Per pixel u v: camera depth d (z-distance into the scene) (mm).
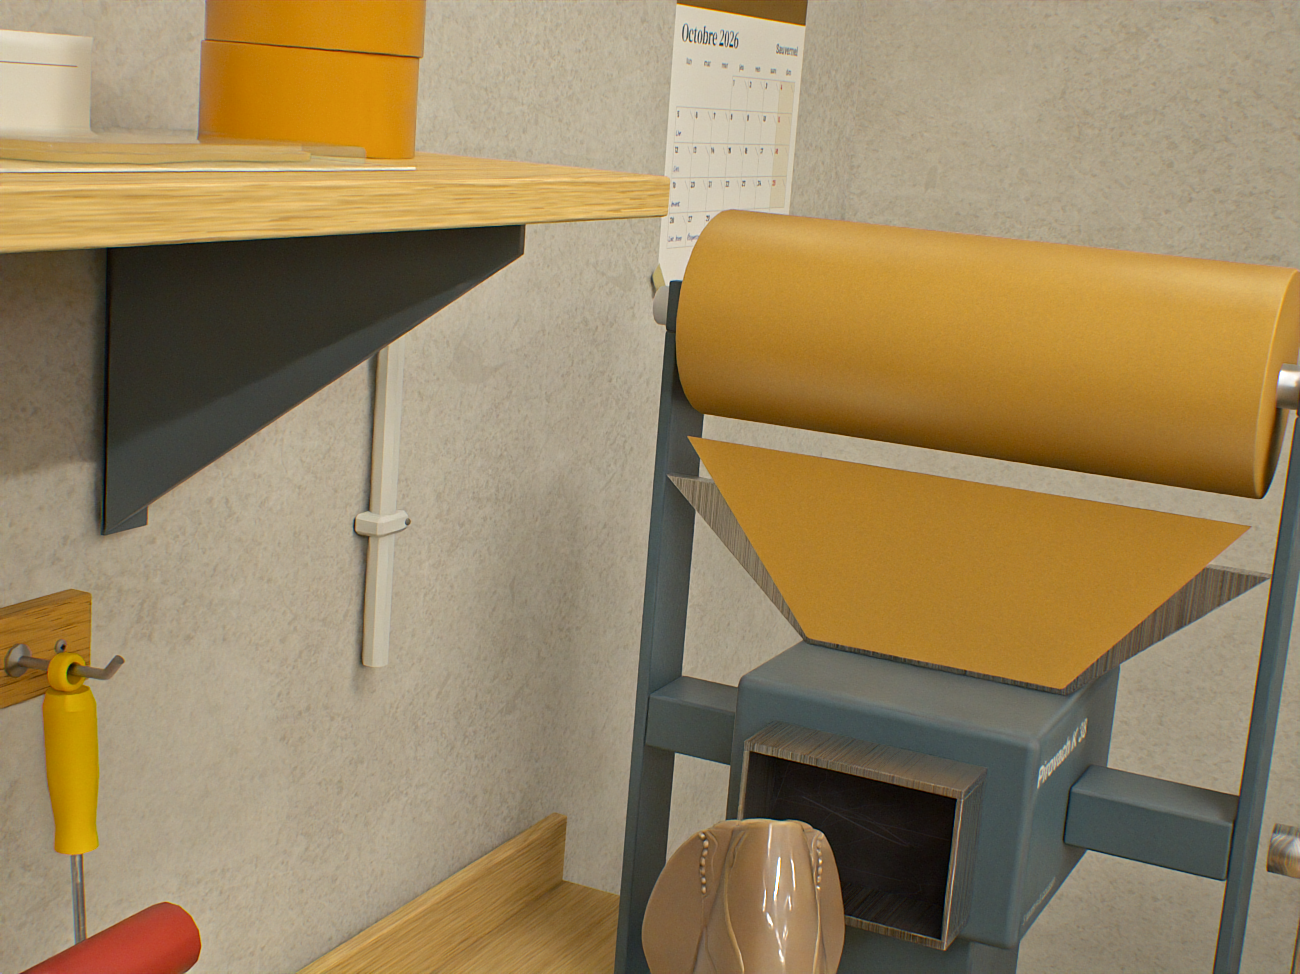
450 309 1382
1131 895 2062
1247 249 1910
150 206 622
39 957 1093
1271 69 1875
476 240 933
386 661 1339
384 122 910
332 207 712
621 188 921
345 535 1306
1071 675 1246
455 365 1401
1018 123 1989
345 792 1358
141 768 1148
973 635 1271
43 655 1032
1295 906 1988
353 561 1320
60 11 991
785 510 1316
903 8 2024
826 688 1229
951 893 1147
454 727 1485
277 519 1233
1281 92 1874
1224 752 1996
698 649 1906
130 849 1151
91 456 1065
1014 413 1208
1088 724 1287
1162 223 1942
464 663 1483
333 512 1289
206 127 912
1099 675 1242
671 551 1385
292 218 691
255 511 1210
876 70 2046
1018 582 1252
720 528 1343
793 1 1858
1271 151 1886
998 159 2004
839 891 1092
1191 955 2043
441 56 1319
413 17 913
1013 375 1198
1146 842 1245
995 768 1176
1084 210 1974
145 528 1117
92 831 1012
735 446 1325
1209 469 1174
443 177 794
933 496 1269
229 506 1185
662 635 1395
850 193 2079
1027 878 1189
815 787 1230
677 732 1382
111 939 740
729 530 1340
